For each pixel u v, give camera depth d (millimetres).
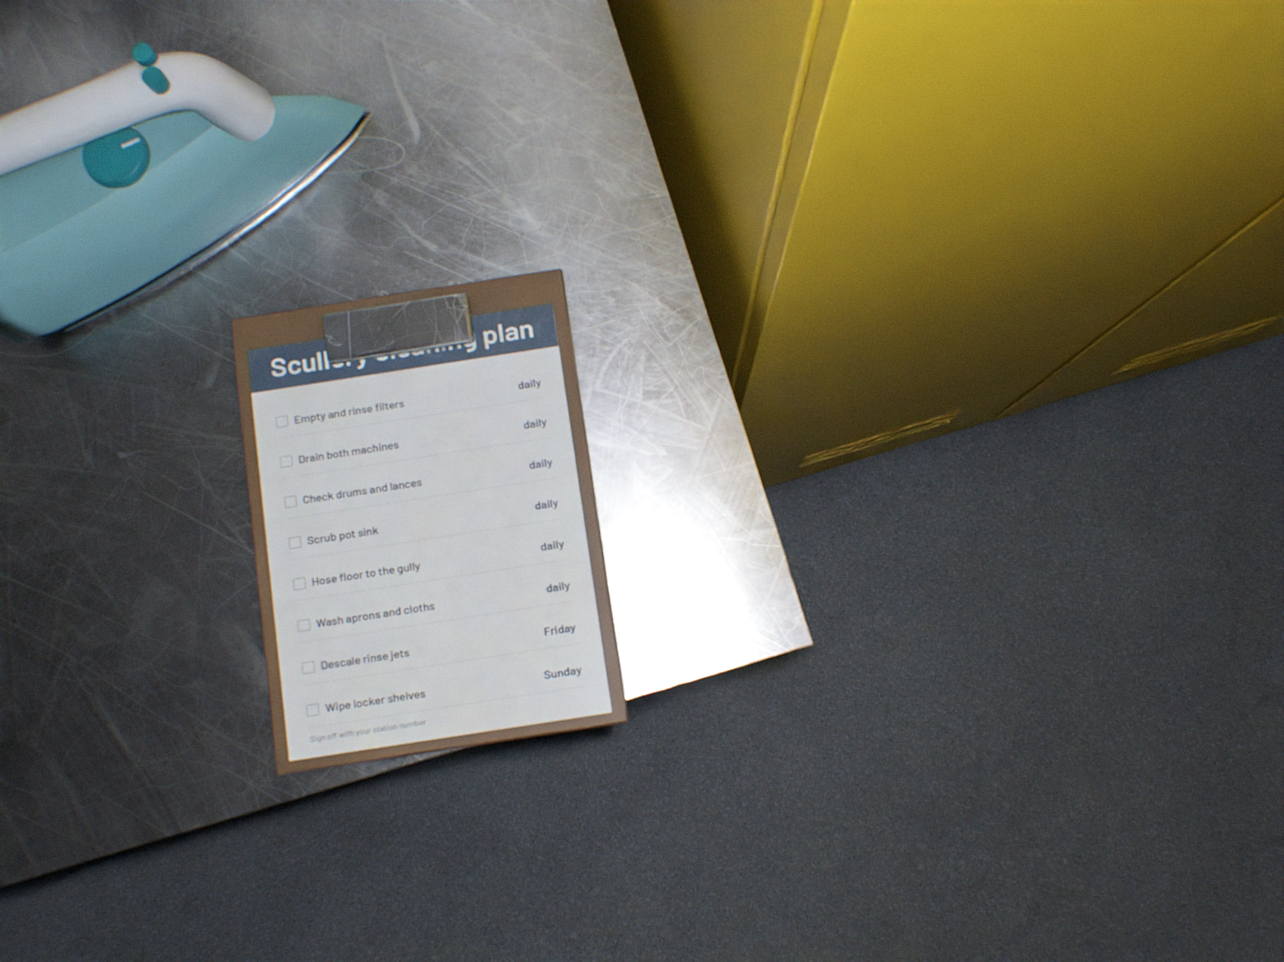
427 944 1582
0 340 773
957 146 536
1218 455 1646
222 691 734
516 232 772
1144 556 1628
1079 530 1636
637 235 769
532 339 756
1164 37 484
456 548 737
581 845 1595
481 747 1619
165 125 710
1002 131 534
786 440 1218
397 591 734
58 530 752
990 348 1048
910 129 500
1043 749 1594
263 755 727
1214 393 1659
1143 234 802
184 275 775
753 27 521
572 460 743
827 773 1599
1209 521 1632
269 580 739
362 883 1597
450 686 724
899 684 1613
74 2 808
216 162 720
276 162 746
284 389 756
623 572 736
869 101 460
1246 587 1617
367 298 765
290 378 757
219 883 1603
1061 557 1632
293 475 747
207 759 728
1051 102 517
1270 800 1574
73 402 765
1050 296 909
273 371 758
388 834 1606
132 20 804
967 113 501
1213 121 608
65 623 743
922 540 1642
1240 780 1579
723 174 713
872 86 448
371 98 790
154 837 722
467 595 732
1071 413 1661
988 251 728
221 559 746
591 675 722
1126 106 549
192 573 745
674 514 741
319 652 730
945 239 675
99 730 732
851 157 512
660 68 845
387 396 753
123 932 1598
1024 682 1608
